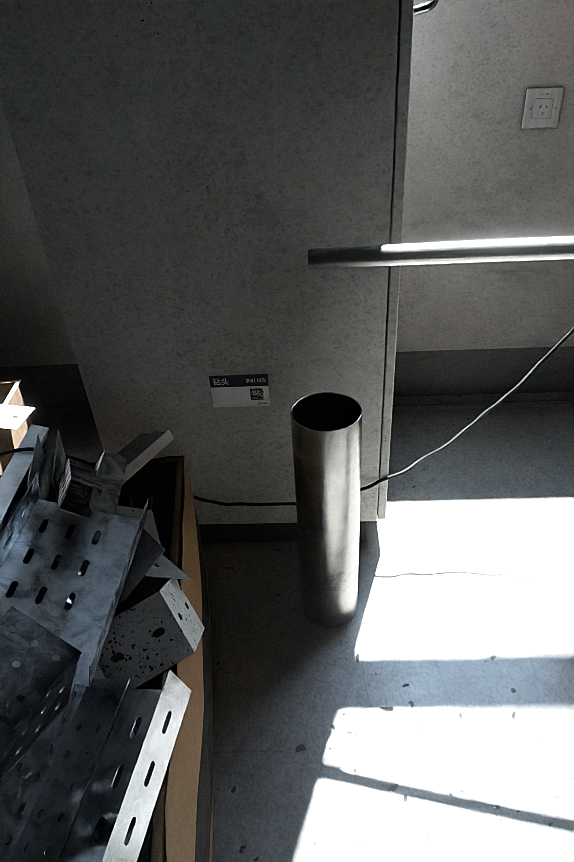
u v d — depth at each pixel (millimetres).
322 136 829
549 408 1720
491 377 1769
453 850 817
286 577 1254
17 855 554
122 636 717
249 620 1168
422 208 1482
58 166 864
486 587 1199
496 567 1241
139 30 758
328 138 831
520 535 1312
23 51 776
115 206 897
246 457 1184
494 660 1062
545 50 1266
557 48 1263
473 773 902
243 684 1054
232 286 969
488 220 1493
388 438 1147
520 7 1221
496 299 1620
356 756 936
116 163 860
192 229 915
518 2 1216
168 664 719
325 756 939
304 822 860
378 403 1097
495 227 1503
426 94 1329
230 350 1041
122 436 1163
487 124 1361
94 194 887
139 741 606
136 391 1099
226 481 1224
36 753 602
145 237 925
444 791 884
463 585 1207
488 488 1448
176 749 659
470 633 1112
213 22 751
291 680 1055
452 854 813
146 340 1034
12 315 1698
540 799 864
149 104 811
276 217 900
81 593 697
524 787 880
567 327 1662
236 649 1115
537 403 1746
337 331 1012
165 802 596
